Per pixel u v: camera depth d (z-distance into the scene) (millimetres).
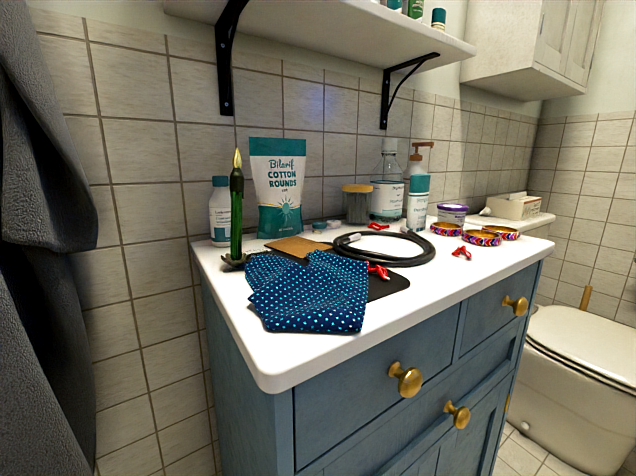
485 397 516
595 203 1162
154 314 520
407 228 563
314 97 611
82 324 423
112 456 530
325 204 691
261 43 524
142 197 469
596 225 1168
